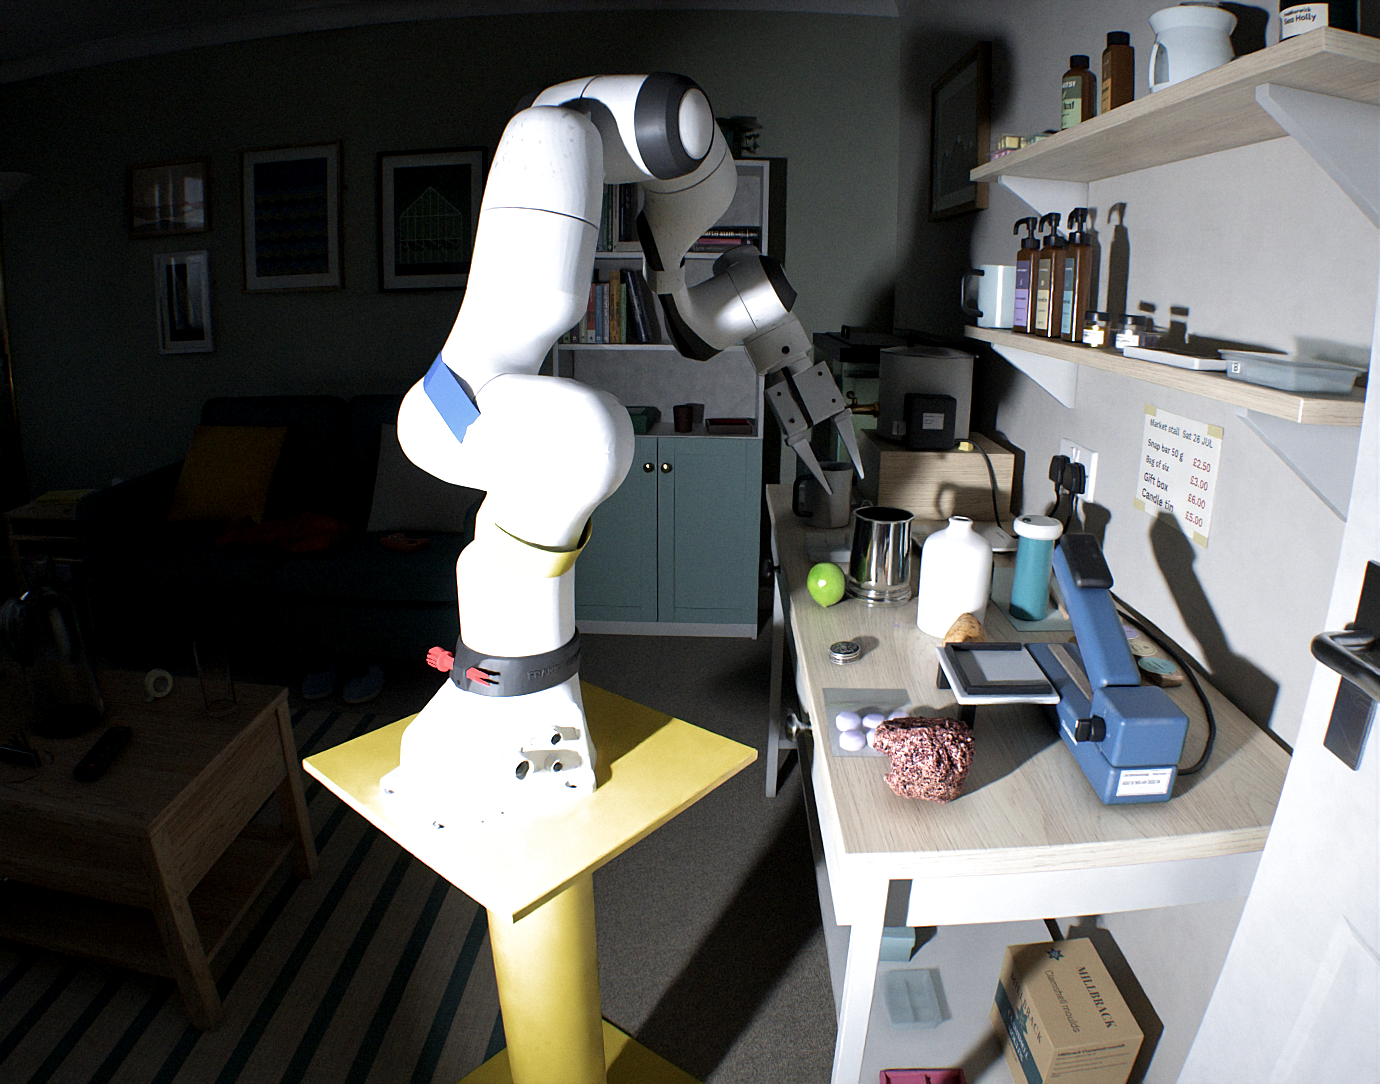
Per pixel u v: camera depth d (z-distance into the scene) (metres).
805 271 3.036
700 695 2.620
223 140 2.920
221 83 2.864
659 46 2.845
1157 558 1.136
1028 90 1.608
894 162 2.935
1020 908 0.745
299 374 3.143
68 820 1.122
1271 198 0.841
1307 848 0.570
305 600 2.482
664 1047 1.310
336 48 2.840
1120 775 0.697
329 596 2.416
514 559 0.736
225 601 2.468
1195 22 0.737
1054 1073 0.936
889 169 2.941
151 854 1.135
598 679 2.712
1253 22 0.832
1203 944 0.921
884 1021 1.159
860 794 0.751
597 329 2.861
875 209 2.977
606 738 0.902
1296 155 0.786
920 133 2.580
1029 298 1.294
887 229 2.994
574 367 3.101
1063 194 1.354
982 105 1.856
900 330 2.429
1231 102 0.697
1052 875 0.735
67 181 2.946
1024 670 0.895
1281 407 0.596
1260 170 0.857
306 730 2.290
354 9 2.773
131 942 1.269
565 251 0.723
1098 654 0.786
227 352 3.122
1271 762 0.764
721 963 1.515
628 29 2.830
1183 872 0.737
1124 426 1.249
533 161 0.707
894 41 2.827
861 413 1.750
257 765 1.487
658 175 0.798
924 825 0.701
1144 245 1.163
